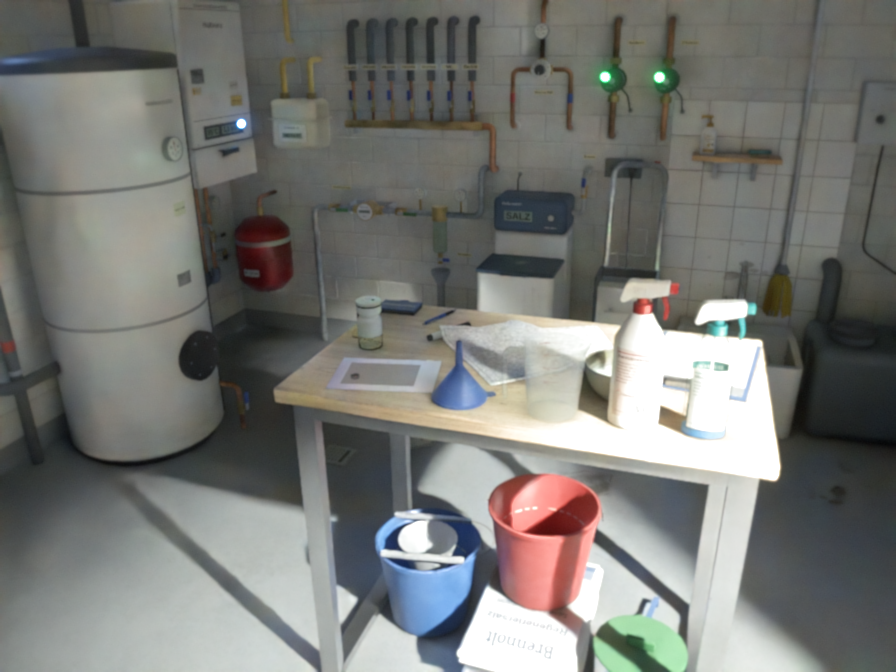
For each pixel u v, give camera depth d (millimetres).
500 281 3142
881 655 1913
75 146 2369
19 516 2550
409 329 1863
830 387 2880
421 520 2146
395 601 1996
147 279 2612
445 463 2861
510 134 3399
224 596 2174
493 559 2321
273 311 4216
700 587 1998
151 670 1909
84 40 2511
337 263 3958
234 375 3644
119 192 2468
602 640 1720
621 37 3092
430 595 1925
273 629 2048
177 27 2962
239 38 3347
